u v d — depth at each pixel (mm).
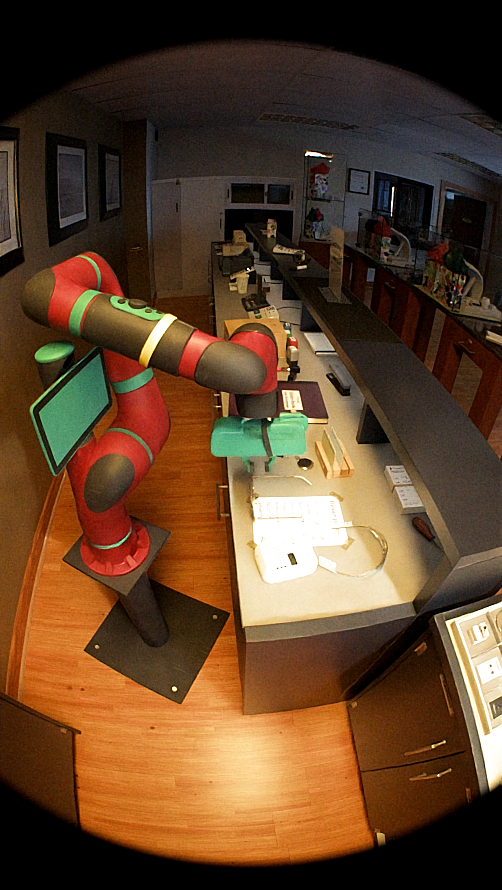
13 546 1456
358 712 1037
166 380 3026
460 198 5100
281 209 4039
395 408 856
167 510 2014
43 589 1577
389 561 795
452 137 2231
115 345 580
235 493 947
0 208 1084
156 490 2121
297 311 1923
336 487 969
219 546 1851
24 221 1388
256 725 1178
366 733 940
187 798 903
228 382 595
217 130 3644
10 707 678
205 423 2598
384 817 647
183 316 4122
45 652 1327
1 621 1208
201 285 4635
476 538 567
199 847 712
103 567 966
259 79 1597
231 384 598
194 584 1681
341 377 1294
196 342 571
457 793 396
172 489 2131
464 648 557
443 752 507
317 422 1169
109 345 584
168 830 767
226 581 1700
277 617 697
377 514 900
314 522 881
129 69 1148
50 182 1519
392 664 838
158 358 580
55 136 1363
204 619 1534
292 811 865
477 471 696
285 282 1994
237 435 804
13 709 688
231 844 735
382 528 867
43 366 621
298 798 913
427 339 3245
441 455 732
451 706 533
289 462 1037
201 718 1193
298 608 713
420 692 669
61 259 1994
